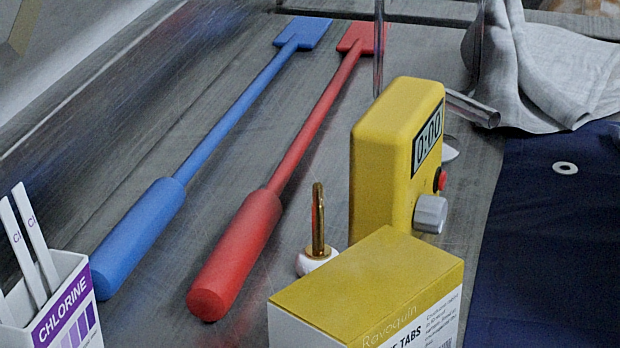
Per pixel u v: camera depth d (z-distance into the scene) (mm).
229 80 689
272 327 360
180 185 515
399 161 432
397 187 439
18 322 359
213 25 671
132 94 550
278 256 484
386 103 457
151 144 588
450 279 374
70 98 476
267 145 595
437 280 367
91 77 498
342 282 365
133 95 552
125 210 526
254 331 429
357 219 456
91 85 497
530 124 600
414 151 441
